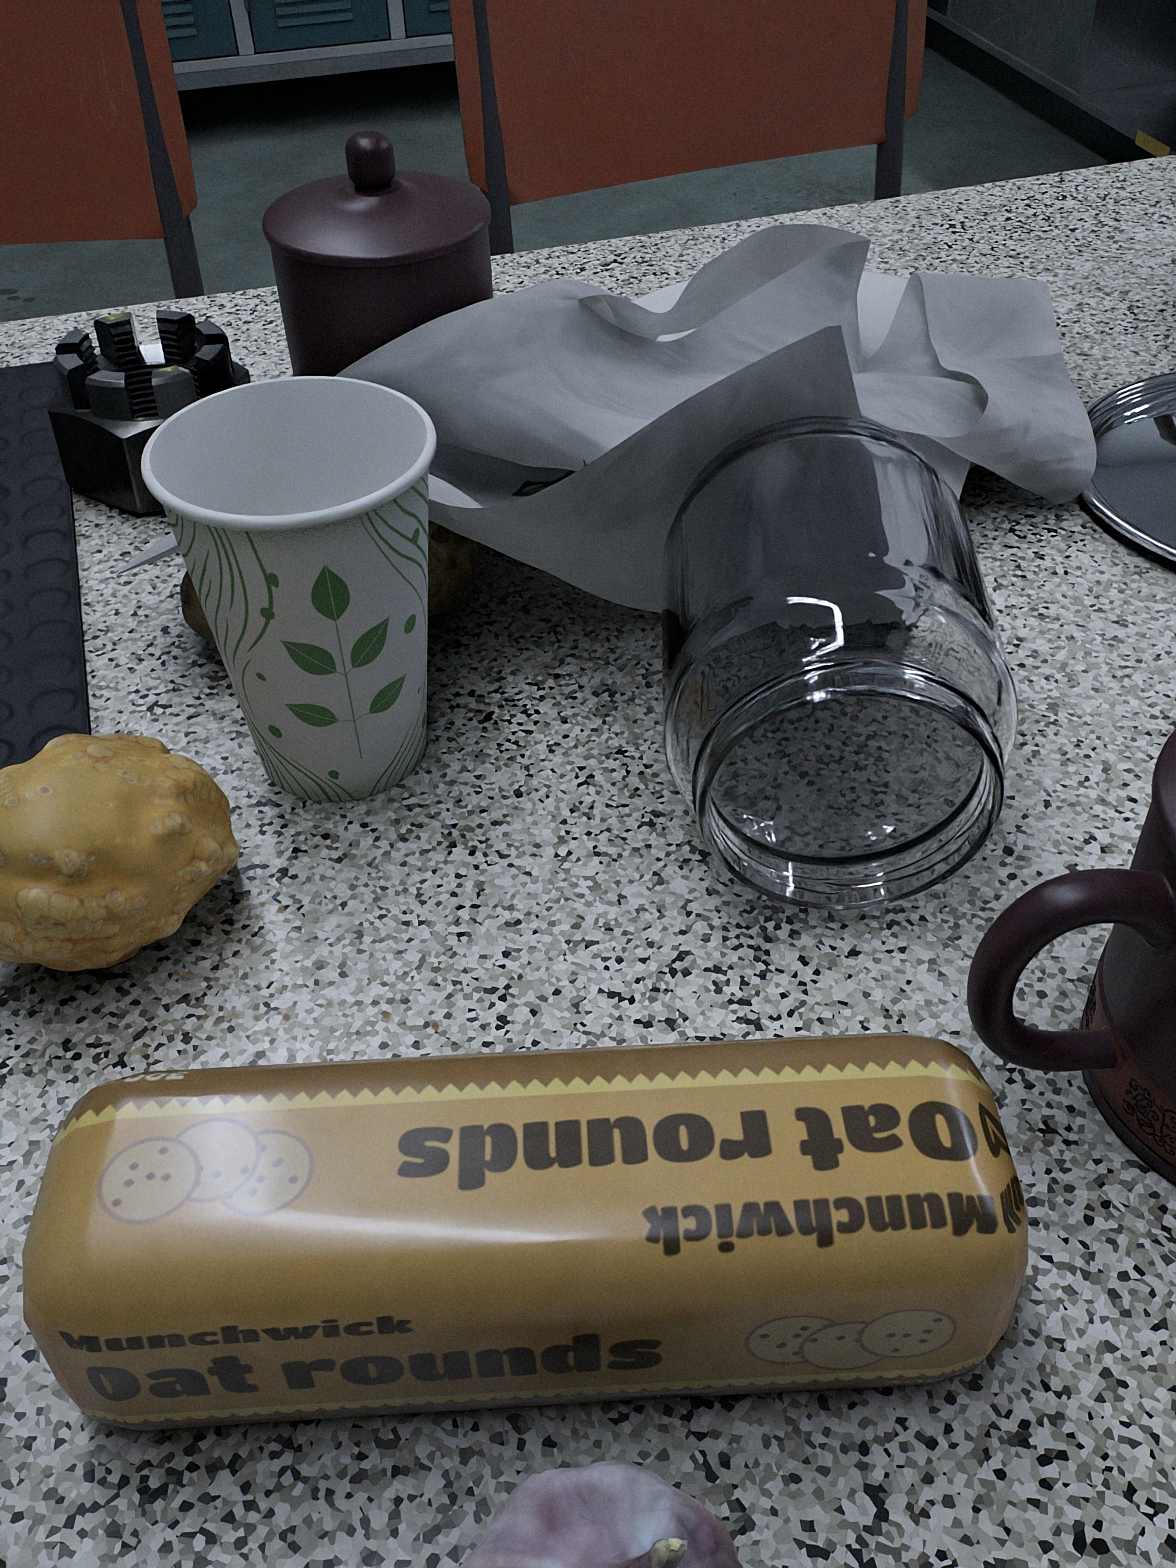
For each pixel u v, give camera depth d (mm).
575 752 475
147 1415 297
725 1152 290
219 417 430
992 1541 295
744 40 1137
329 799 459
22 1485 308
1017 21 2931
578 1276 279
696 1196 283
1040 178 828
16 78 1034
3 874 367
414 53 2997
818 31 1151
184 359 607
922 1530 297
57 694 498
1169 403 633
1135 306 706
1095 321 695
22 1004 403
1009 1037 339
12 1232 351
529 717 489
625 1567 244
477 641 521
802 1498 302
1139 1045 345
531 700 496
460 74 1069
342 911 425
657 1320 283
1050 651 509
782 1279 279
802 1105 298
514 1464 308
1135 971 340
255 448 441
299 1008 399
